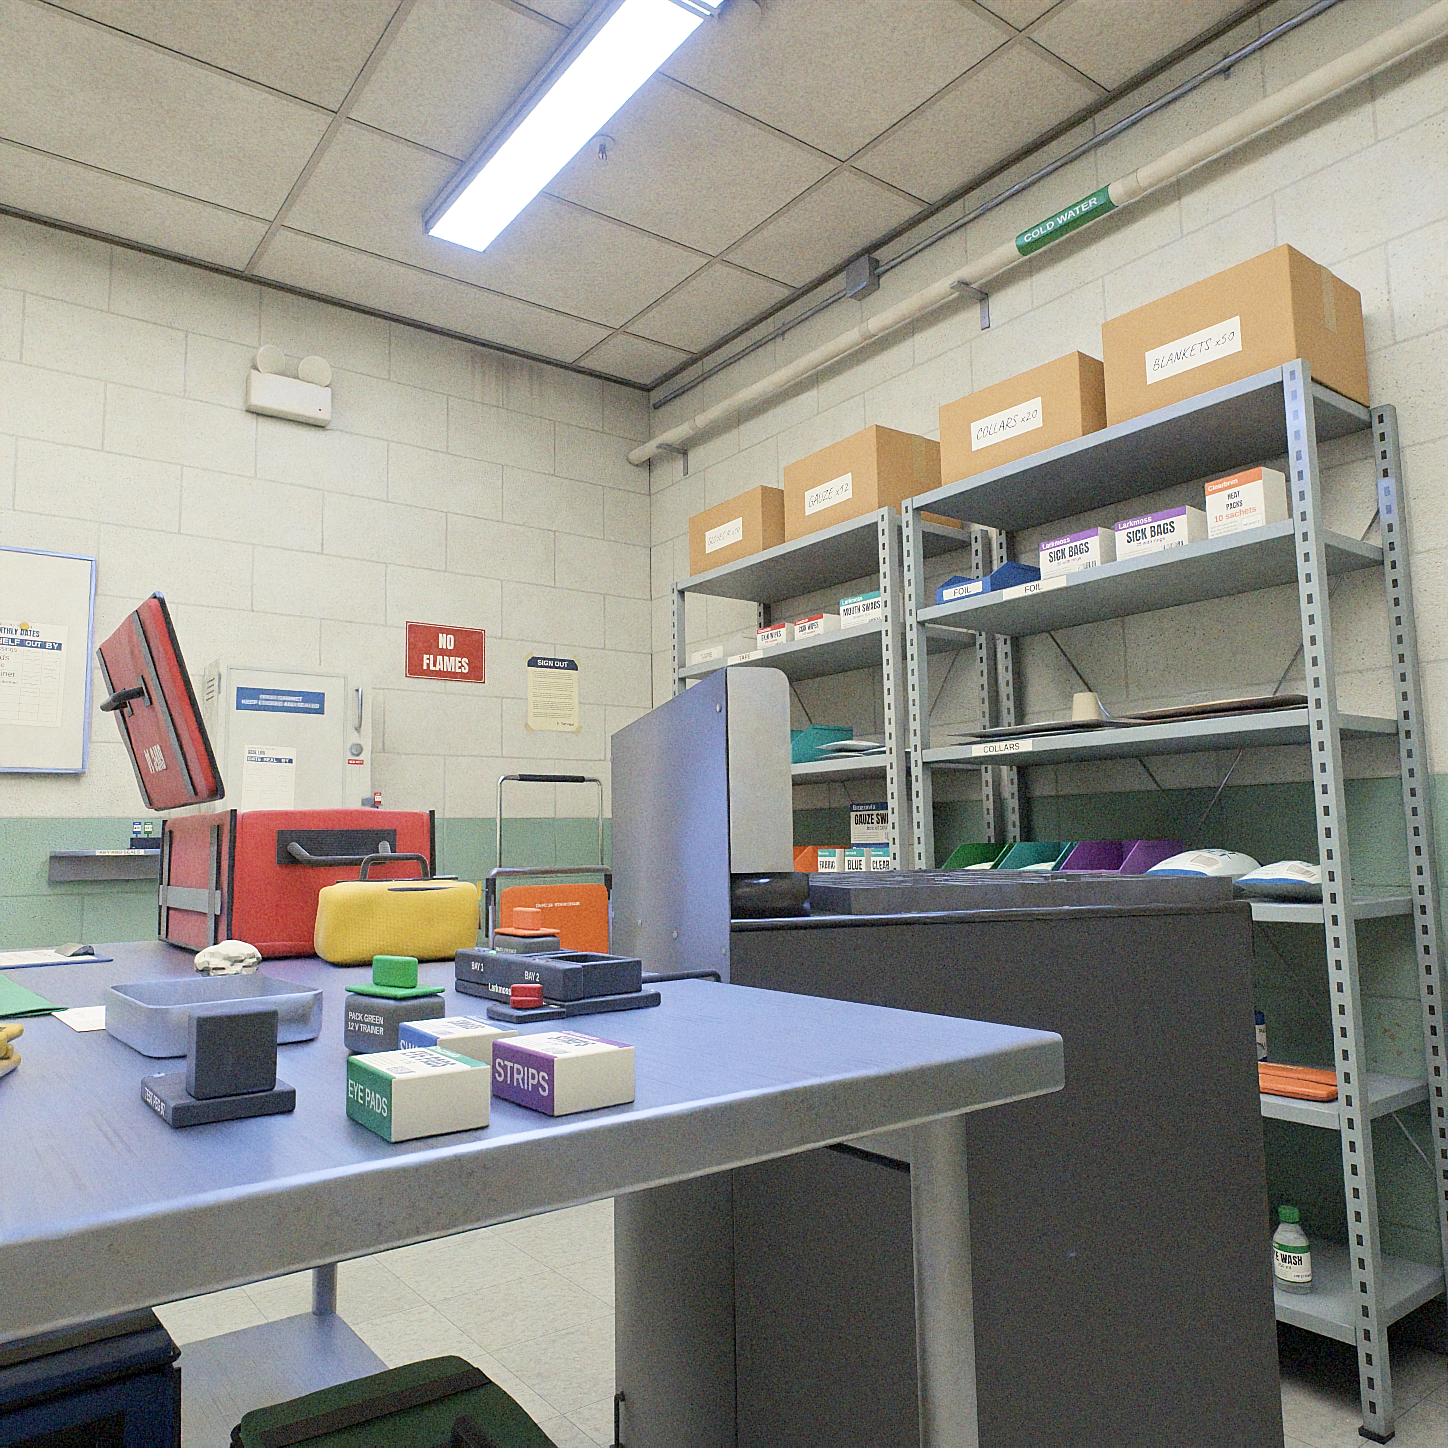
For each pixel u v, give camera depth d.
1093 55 2.684
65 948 1.500
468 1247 2.762
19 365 3.218
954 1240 0.752
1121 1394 1.256
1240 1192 1.326
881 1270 1.197
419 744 3.836
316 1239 0.461
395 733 3.788
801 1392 1.159
